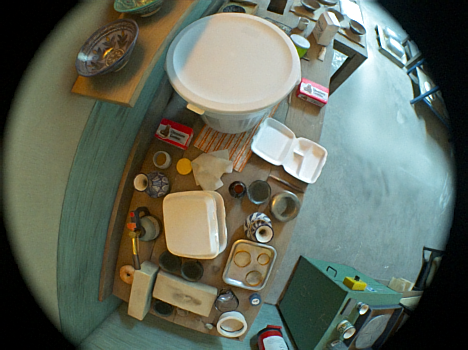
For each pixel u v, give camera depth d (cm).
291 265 154.3
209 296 65.1
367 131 163.7
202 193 63.7
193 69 44.1
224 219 69.6
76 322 43.3
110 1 25.5
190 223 62.0
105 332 59.6
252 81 43.8
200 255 60.6
